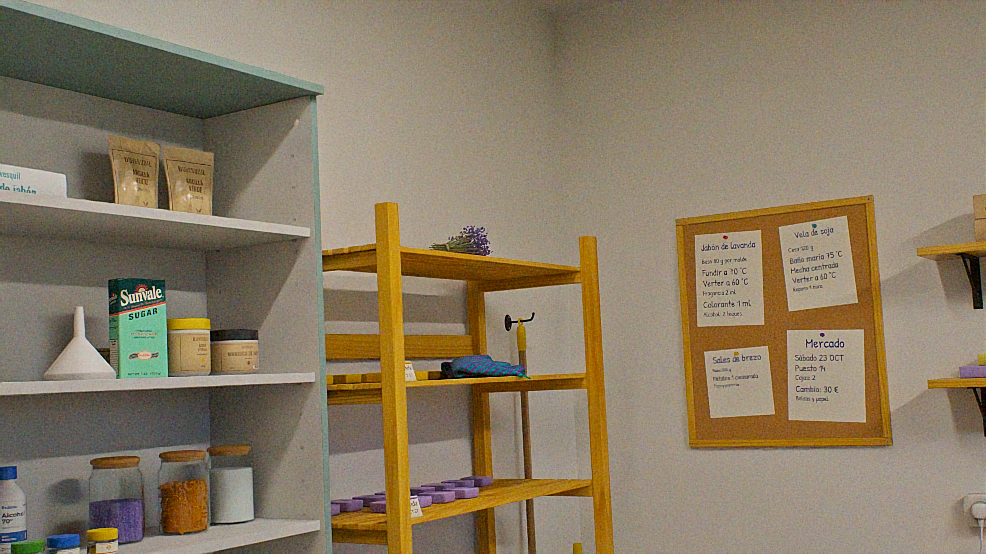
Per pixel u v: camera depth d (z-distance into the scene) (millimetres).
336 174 2810
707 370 3460
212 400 2363
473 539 3168
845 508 3231
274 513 2255
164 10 2388
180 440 2294
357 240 2856
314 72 2774
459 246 2696
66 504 2059
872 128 3242
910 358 3155
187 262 2351
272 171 2303
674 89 3578
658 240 3582
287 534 2113
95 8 2238
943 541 3086
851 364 3229
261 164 2320
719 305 3449
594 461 2977
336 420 2730
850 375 3229
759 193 3412
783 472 3332
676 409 3522
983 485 3039
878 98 3237
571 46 3786
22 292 2022
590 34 3749
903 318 3171
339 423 2738
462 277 3044
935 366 3119
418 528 2963
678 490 3505
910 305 3162
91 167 2170
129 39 1862
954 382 2884
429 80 3184
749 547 3376
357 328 2826
